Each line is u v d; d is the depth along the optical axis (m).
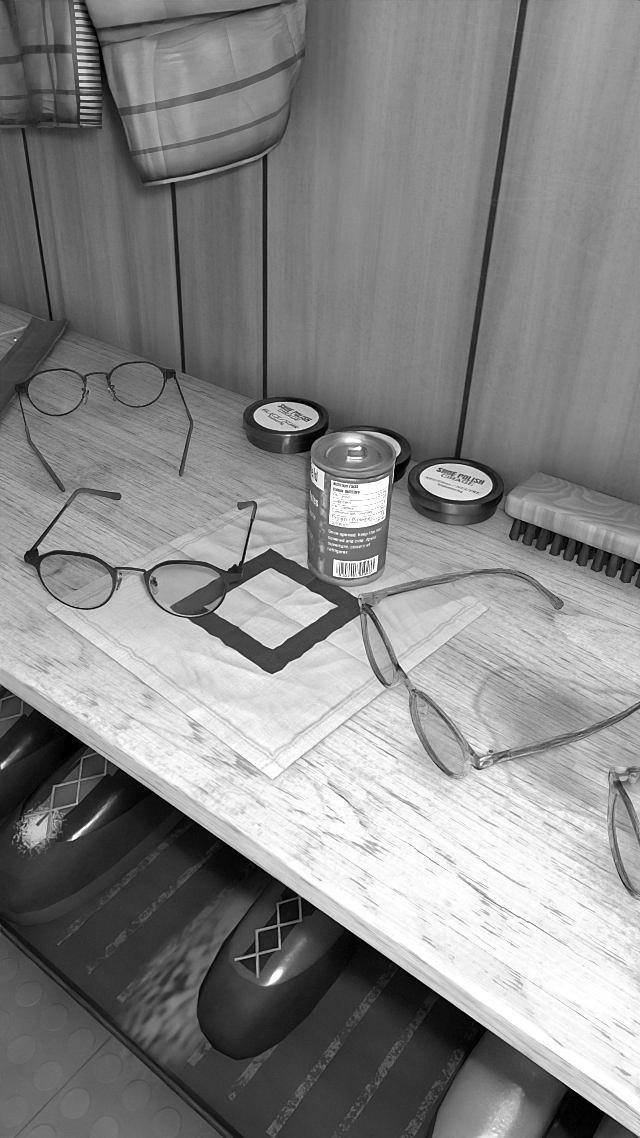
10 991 0.833
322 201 0.697
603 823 0.456
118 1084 0.771
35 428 0.779
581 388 0.635
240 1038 0.760
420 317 0.690
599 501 0.637
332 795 0.464
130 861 0.930
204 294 0.819
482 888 0.422
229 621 0.573
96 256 0.886
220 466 0.737
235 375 0.842
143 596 0.591
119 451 0.751
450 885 0.423
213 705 0.511
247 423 0.759
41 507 0.676
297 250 0.732
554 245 0.601
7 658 0.539
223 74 0.583
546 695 0.531
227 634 0.562
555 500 0.635
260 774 0.473
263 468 0.737
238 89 0.592
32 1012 0.818
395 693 0.527
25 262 0.960
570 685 0.538
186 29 0.564
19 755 0.942
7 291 1.004
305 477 0.728
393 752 0.489
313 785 0.469
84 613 0.574
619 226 0.570
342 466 0.568
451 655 0.556
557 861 0.436
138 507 0.682
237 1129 0.743
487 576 0.626
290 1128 0.745
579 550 0.657
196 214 0.782
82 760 0.909
